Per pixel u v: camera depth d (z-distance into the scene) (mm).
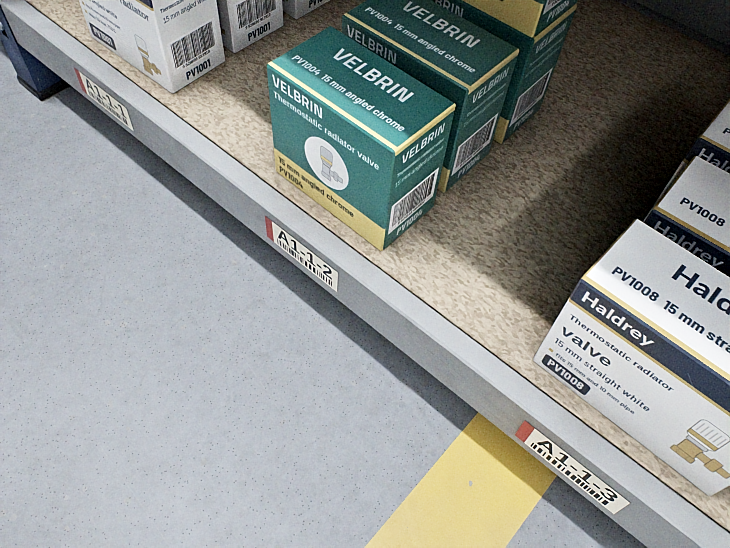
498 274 455
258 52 577
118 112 564
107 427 501
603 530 477
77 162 652
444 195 493
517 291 448
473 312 436
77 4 602
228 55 573
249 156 506
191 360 537
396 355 549
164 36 498
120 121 576
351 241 464
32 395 513
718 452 345
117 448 493
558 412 399
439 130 409
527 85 491
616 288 337
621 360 355
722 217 369
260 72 562
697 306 334
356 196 437
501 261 461
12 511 463
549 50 483
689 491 375
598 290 336
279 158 481
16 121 680
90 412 507
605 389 381
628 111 558
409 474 493
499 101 468
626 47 609
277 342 550
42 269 579
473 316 434
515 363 416
